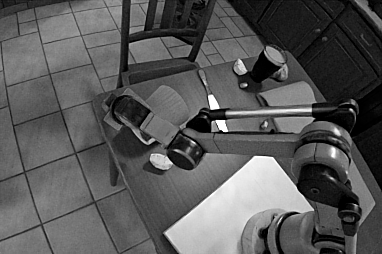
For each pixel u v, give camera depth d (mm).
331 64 1665
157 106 507
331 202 225
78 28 1582
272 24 1988
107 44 1597
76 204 1092
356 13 1354
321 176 210
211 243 480
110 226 1100
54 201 1062
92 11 1698
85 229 1055
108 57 1546
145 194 503
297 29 1803
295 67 900
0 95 1184
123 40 856
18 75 1275
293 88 798
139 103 357
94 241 1044
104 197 1155
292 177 649
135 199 491
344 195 207
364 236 642
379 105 1840
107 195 1163
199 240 475
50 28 1503
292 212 459
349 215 204
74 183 1133
